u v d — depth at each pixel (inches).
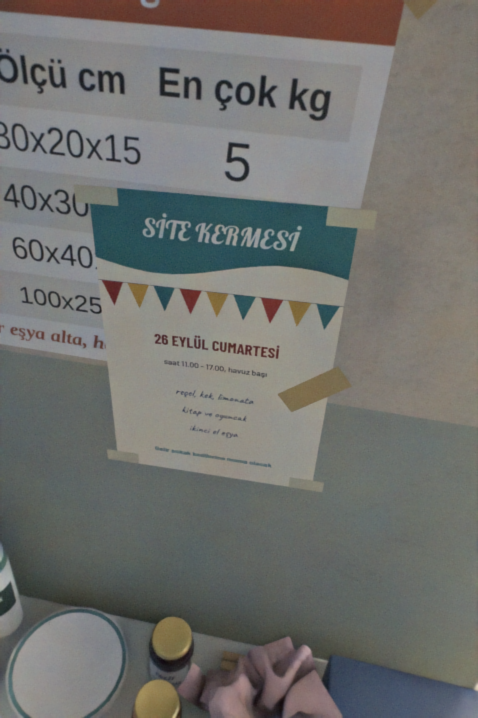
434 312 22.98
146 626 38.51
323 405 26.74
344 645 38.25
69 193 22.90
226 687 31.94
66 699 33.67
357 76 18.61
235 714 31.83
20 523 37.00
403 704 32.09
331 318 23.97
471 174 19.71
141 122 20.75
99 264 24.54
